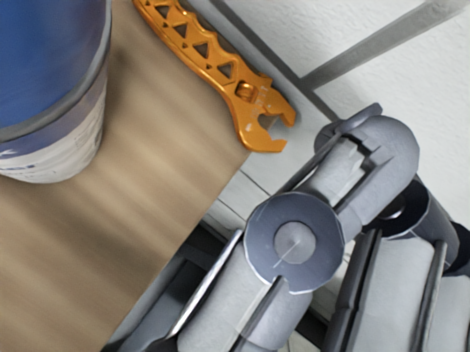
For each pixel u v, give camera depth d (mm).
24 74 54
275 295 62
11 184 203
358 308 69
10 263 201
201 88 243
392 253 73
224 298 66
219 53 241
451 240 78
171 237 231
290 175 381
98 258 216
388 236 74
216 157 243
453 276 86
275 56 236
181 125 237
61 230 210
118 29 227
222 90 239
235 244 71
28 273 204
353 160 66
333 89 228
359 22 177
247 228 63
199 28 236
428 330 66
